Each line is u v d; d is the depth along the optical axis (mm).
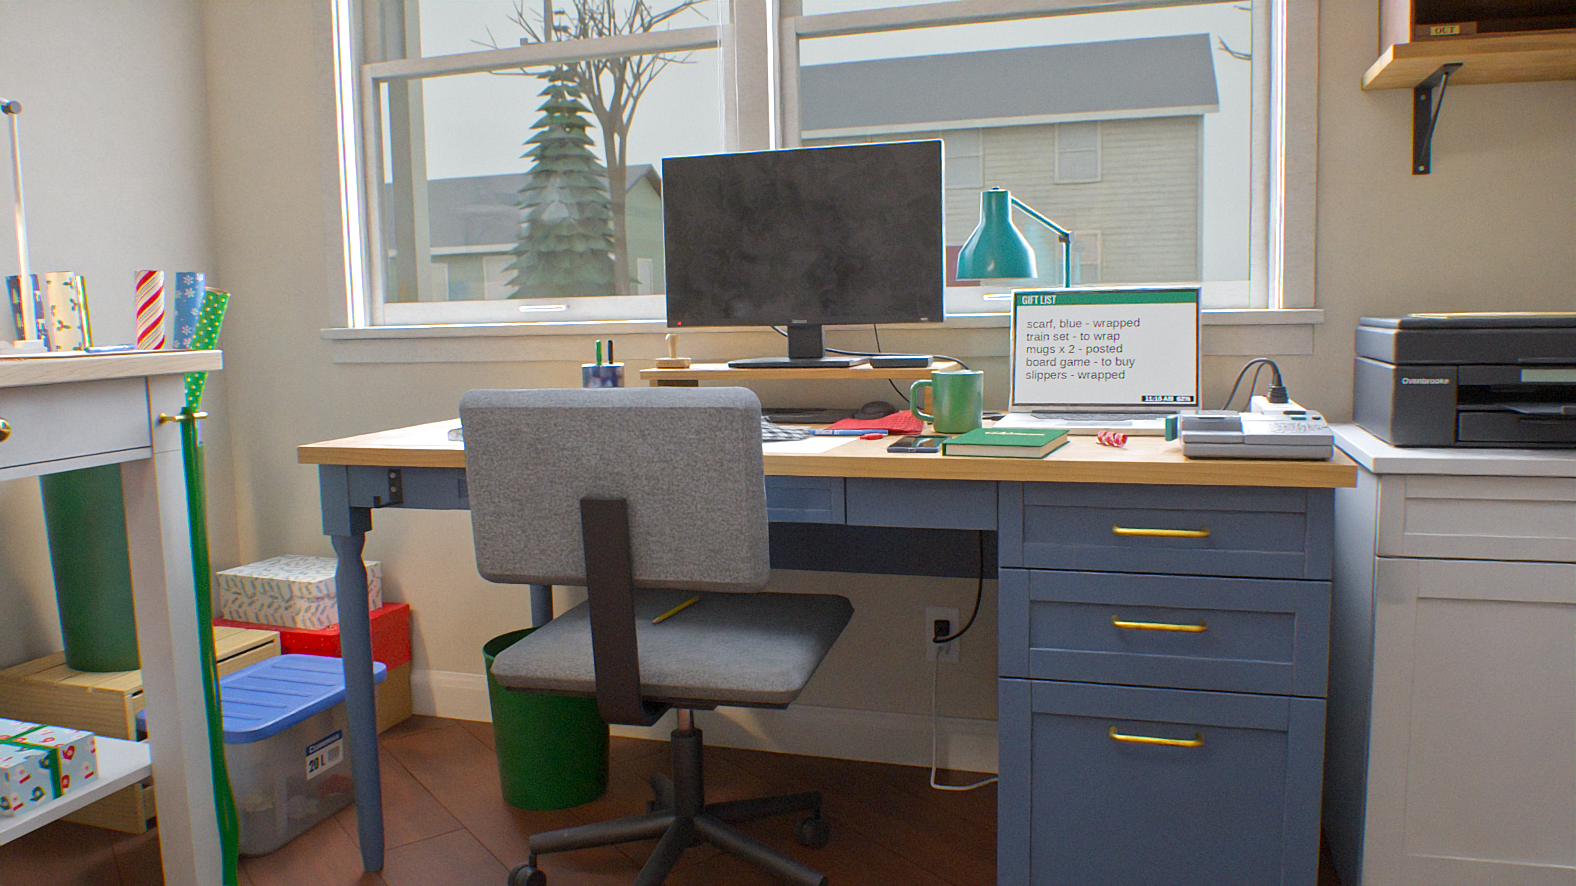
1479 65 1727
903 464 1507
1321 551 1382
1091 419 1798
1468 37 1654
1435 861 1598
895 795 2171
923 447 1545
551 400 1472
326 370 2651
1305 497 1381
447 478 1750
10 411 1445
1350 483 1345
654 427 1443
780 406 2325
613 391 1462
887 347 2232
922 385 1783
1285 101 1964
